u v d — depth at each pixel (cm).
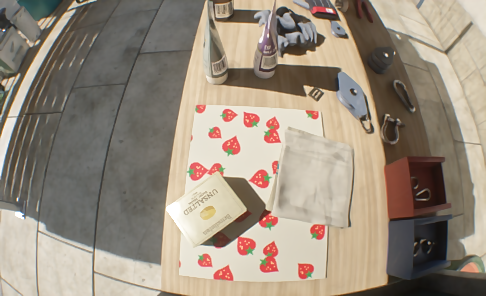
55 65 101.1
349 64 44.7
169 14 109.6
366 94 41.8
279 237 32.1
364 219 32.8
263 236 32.2
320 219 31.6
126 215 71.2
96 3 124.0
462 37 83.2
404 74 44.5
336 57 45.4
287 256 30.9
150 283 62.6
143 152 79.8
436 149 78.4
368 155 36.9
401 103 41.2
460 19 79.4
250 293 29.2
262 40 32.8
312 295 28.6
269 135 38.1
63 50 105.7
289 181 34.3
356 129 38.8
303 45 44.8
